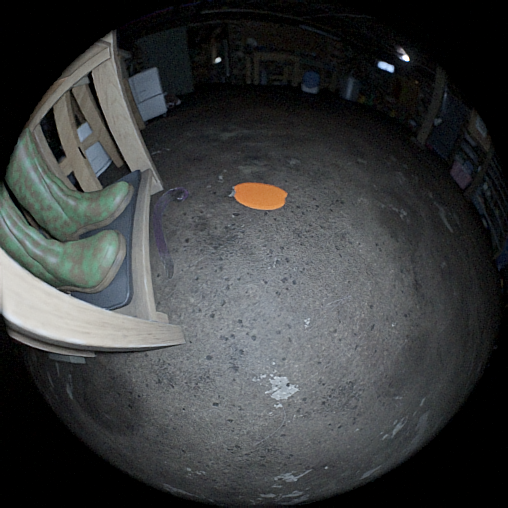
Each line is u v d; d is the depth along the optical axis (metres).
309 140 0.620
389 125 1.265
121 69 0.274
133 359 0.227
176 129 0.769
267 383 0.223
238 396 0.210
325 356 0.242
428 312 0.249
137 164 0.343
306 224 0.383
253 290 0.309
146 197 0.308
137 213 0.283
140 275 0.219
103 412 0.115
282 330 0.271
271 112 0.859
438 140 1.432
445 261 0.317
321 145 0.600
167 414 0.172
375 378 0.201
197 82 3.566
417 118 1.682
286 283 0.315
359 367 0.221
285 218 0.391
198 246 0.357
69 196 0.177
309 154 0.549
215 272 0.327
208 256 0.345
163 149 0.624
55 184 0.128
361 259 0.335
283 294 0.304
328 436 0.142
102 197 0.238
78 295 0.186
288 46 1.580
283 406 0.197
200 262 0.338
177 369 0.230
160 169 0.528
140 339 0.140
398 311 0.267
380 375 0.202
